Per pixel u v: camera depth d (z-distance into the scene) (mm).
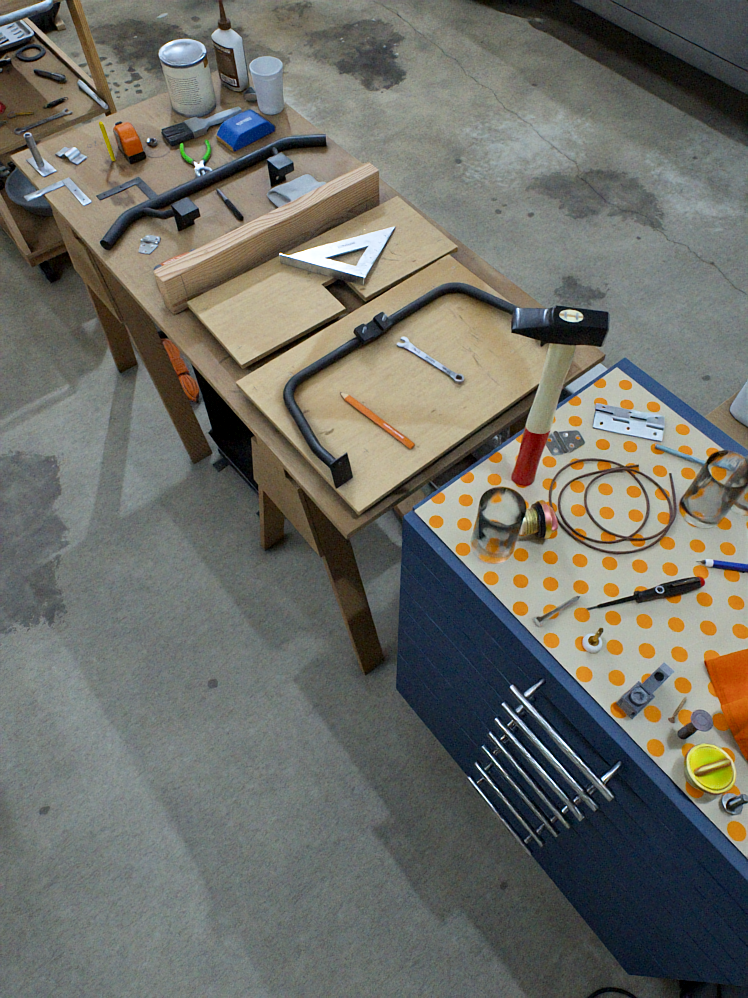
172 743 1774
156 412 2294
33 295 2561
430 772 1733
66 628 1928
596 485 1054
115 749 1769
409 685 1589
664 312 2490
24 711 1819
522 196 2810
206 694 1834
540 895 1602
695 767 817
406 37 3387
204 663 1875
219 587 1983
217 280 1480
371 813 1689
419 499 2076
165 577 2001
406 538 1073
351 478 1232
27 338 2458
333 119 3075
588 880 1298
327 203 1530
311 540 1456
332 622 1928
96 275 1724
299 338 1438
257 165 1718
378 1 3549
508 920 1579
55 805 1707
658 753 863
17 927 1586
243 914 1590
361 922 1580
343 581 1572
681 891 970
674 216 2738
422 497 2079
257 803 1702
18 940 1574
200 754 1760
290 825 1678
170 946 1563
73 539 2064
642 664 918
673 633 939
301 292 1460
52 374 2377
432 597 1132
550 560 993
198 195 1664
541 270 2602
